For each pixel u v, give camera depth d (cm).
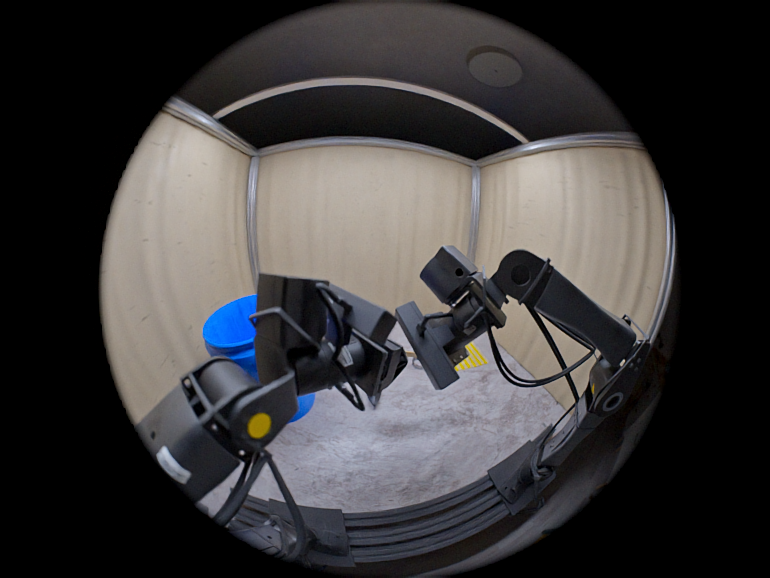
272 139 133.3
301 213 74.3
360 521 10.1
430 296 109.2
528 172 48.0
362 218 83.0
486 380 57.6
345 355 17.3
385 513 13.0
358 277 94.1
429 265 23.0
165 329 15.1
